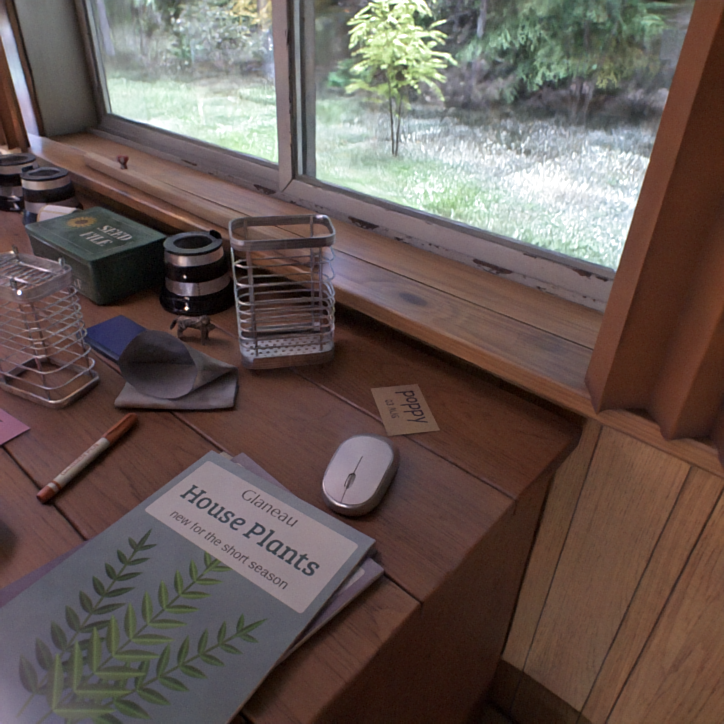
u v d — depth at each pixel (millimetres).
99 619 448
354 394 720
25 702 396
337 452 592
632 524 725
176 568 487
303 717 407
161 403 678
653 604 750
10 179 1189
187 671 416
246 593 470
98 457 616
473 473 613
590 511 760
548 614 887
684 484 659
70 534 532
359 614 474
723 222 463
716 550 663
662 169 468
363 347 811
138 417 672
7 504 559
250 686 409
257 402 701
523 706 1018
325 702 416
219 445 637
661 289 508
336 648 449
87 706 395
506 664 1004
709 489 641
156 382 712
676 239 484
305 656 443
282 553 503
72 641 432
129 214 1286
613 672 843
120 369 682
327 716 420
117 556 496
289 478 598
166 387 706
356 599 485
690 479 651
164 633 440
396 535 541
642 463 683
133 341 692
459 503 576
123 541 509
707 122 436
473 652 788
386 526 550
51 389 666
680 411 527
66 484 579
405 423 672
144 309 883
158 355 745
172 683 409
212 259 855
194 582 477
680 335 520
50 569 489
